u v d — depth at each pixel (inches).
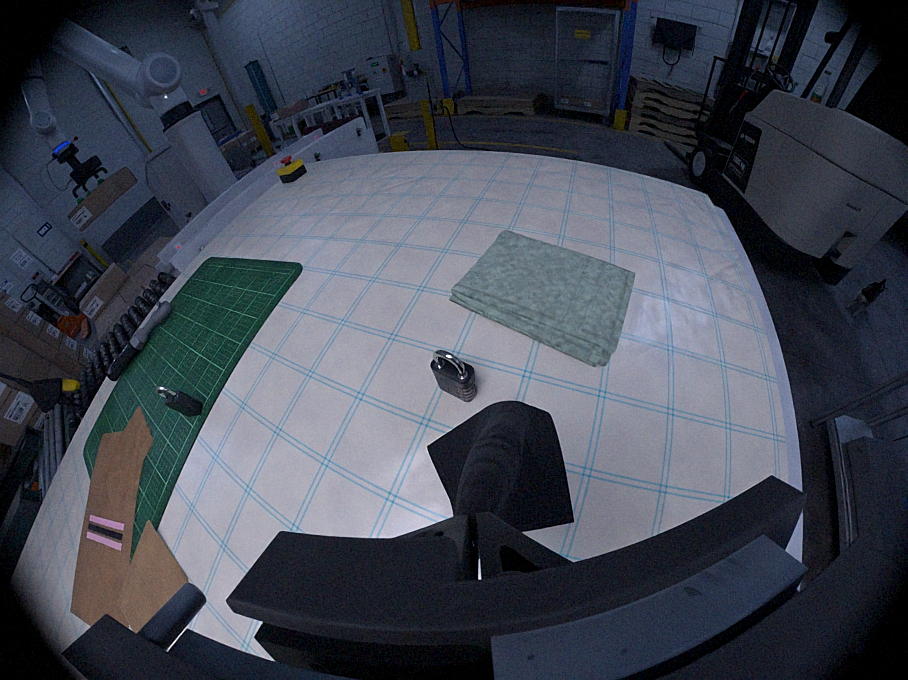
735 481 7.30
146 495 9.11
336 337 13.67
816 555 17.25
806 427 29.02
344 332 13.78
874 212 21.04
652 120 103.31
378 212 20.10
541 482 8.94
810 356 35.86
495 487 3.99
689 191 18.76
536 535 7.98
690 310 11.98
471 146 104.52
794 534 5.29
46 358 24.70
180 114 40.20
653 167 85.42
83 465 10.18
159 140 148.48
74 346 33.69
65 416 18.11
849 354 32.76
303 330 14.27
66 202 89.42
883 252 49.07
